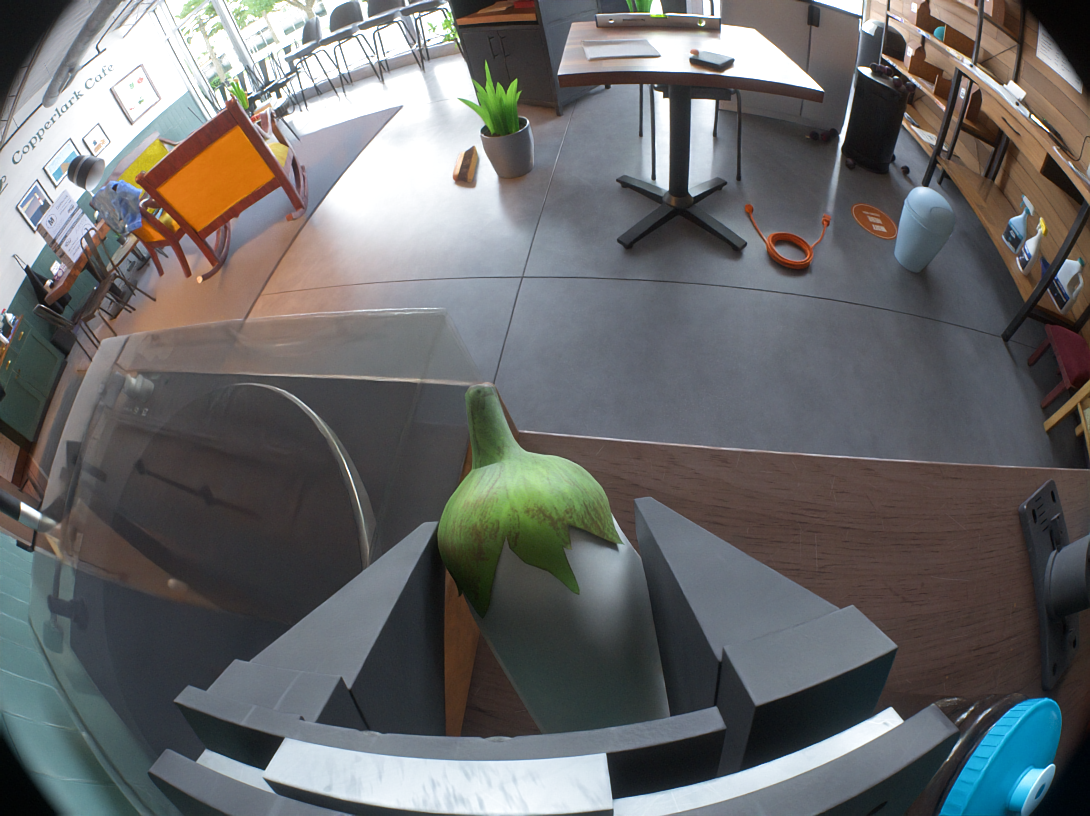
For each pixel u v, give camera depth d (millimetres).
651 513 117
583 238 1618
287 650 67
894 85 1171
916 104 1823
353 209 2054
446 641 191
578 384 1325
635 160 1839
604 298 1462
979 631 173
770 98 1817
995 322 1141
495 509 107
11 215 1299
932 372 1122
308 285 1811
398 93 2968
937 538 217
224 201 1790
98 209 1521
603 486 284
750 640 56
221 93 3449
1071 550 132
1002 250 1014
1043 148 497
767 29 1426
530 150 1799
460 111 2451
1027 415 941
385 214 1955
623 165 1829
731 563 84
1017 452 903
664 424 1222
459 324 1513
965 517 216
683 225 1579
